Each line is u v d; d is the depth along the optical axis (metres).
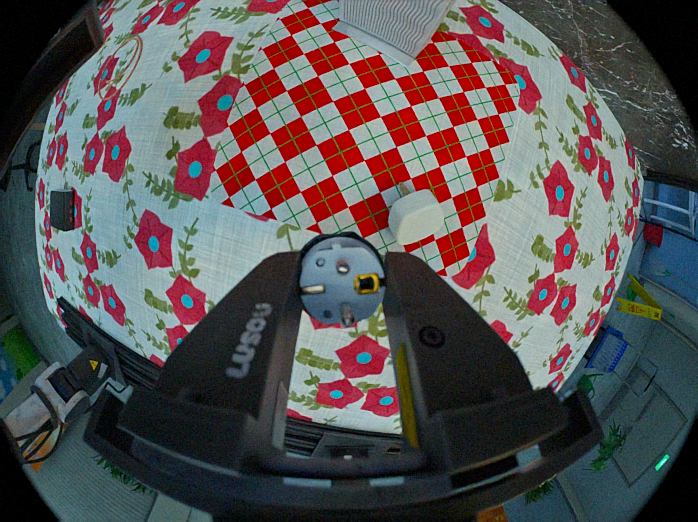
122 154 0.185
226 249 0.238
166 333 0.278
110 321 0.273
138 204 0.212
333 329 0.275
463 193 0.219
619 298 1.171
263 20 0.142
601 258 0.250
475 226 0.232
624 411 1.738
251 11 0.133
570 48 0.105
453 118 0.191
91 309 0.265
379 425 0.347
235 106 0.182
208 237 0.232
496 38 0.144
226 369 0.051
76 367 0.191
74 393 0.160
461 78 0.172
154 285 0.251
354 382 0.307
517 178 0.213
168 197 0.213
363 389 0.312
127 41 0.104
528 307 0.274
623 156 0.176
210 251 0.238
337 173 0.212
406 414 0.057
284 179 0.213
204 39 0.142
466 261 0.246
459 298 0.074
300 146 0.202
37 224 0.188
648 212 0.900
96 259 0.233
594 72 0.108
